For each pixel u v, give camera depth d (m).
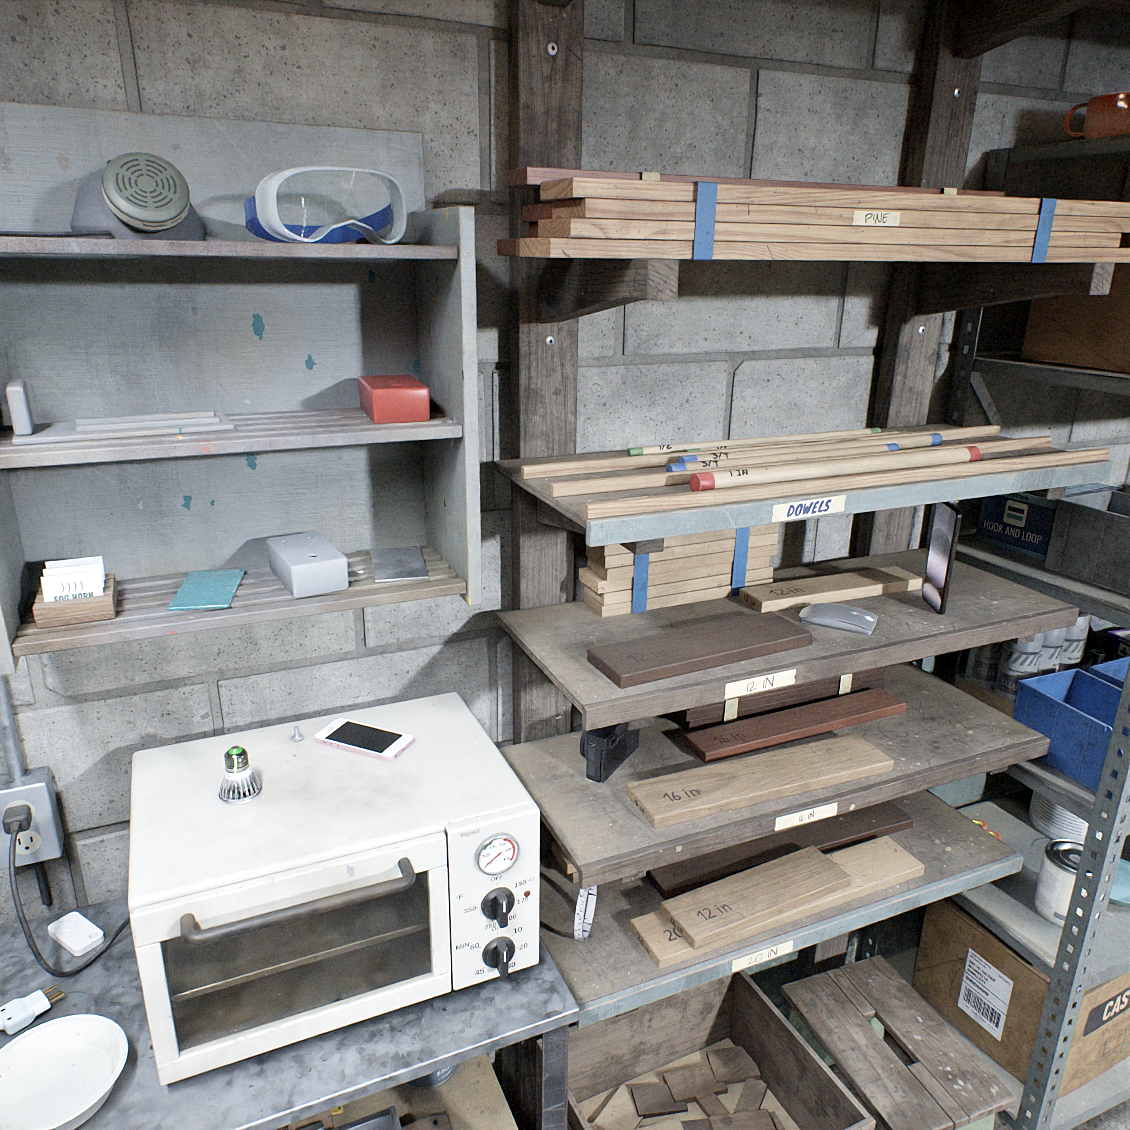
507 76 1.130
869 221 1.042
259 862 0.944
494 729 1.440
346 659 1.295
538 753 1.380
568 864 1.427
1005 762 1.416
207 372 1.071
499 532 1.327
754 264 1.361
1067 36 1.471
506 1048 1.671
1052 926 1.650
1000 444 1.334
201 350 1.061
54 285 0.981
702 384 1.390
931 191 1.258
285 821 1.012
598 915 1.372
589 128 1.193
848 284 1.444
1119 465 1.865
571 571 1.347
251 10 0.999
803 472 1.128
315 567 1.038
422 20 1.075
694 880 1.423
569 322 1.220
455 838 1.008
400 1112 1.385
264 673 1.249
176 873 0.926
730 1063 1.749
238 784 1.044
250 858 0.950
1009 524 1.620
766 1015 1.689
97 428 0.932
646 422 1.370
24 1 0.919
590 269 1.035
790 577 1.476
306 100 1.047
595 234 0.914
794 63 1.289
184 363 1.058
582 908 1.278
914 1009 1.751
